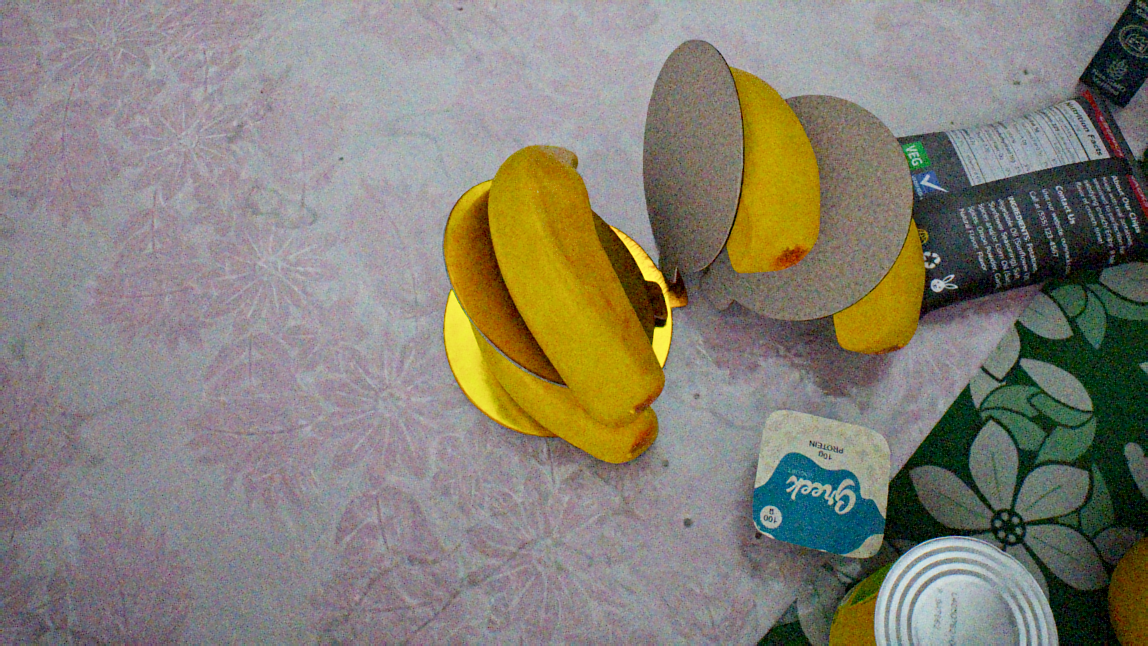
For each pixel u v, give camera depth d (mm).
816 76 667
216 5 718
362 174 627
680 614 471
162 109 661
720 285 565
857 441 470
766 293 544
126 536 495
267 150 640
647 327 538
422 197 616
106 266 591
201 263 591
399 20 705
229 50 692
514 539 494
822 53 679
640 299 552
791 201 488
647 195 607
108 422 532
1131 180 562
